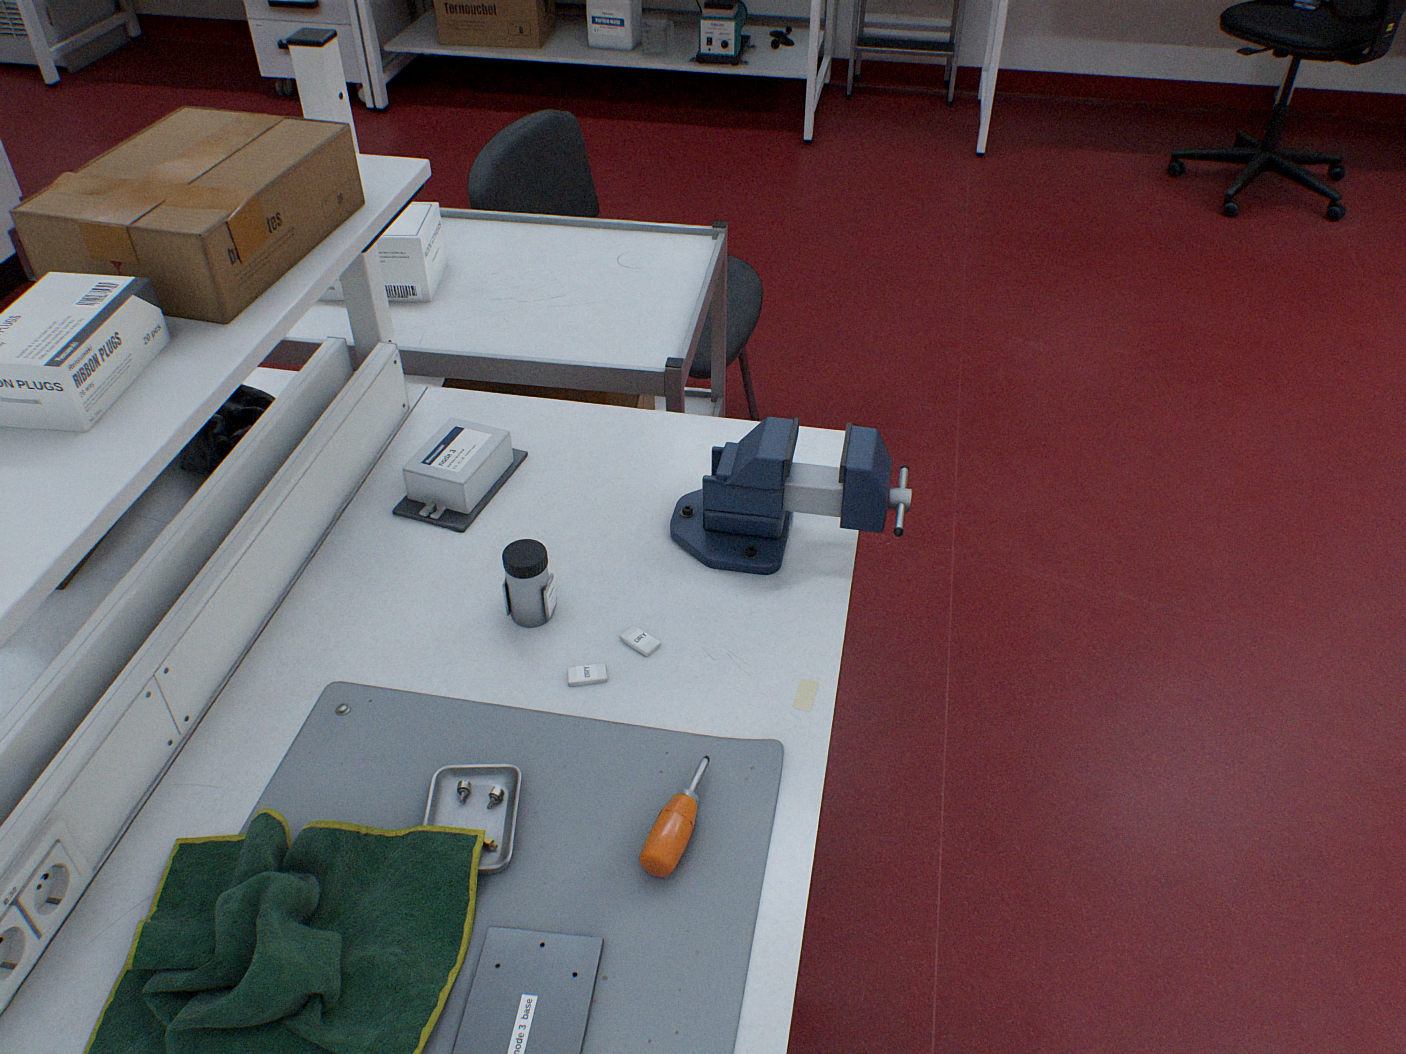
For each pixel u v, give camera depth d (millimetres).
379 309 1472
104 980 921
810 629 1224
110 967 930
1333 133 4640
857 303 3579
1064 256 3821
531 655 1194
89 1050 873
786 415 3112
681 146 4526
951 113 4799
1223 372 3280
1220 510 2806
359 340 1494
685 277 1924
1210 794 2162
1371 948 1924
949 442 3019
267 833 968
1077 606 2548
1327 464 2949
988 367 3298
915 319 3504
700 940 947
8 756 976
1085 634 2482
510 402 1550
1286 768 2209
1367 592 2584
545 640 1211
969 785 2177
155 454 884
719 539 1314
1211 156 4223
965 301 3590
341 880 964
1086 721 2297
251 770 1081
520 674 1174
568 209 2707
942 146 4531
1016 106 4861
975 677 2387
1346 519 2780
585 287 1897
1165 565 2652
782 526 1309
